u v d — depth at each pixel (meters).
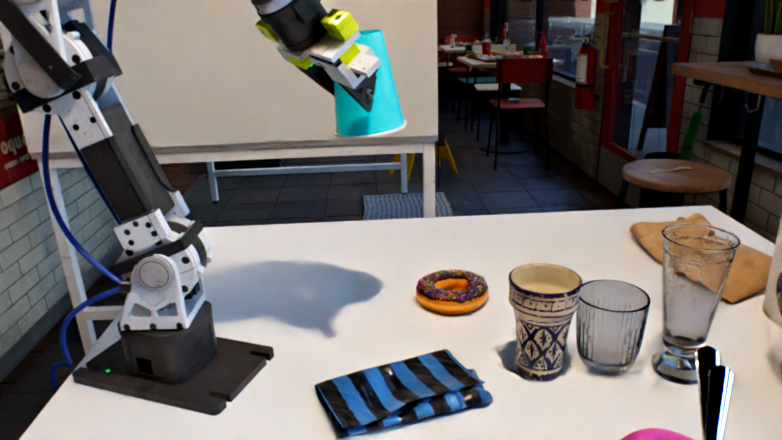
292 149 1.891
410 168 4.140
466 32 7.631
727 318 0.789
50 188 0.656
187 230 0.653
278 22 0.585
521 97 5.900
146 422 0.628
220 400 0.644
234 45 1.759
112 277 0.639
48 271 2.316
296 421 0.623
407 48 1.781
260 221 3.522
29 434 0.613
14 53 0.555
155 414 0.640
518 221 1.161
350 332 0.790
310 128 1.854
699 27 2.663
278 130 1.853
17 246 2.117
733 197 2.370
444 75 7.807
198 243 0.668
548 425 0.604
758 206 2.317
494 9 7.163
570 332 0.771
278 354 0.745
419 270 0.965
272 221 3.517
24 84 0.561
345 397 0.635
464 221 1.171
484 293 0.828
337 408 0.618
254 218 3.575
